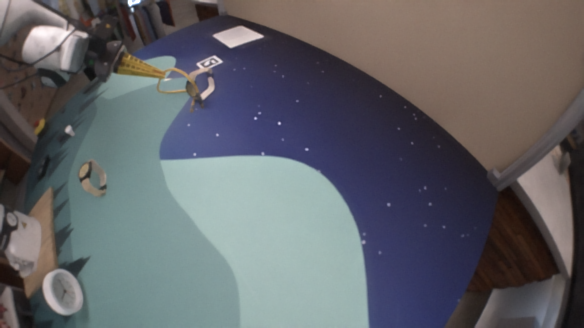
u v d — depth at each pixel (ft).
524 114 0.685
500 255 1.516
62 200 0.970
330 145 1.269
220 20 2.755
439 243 0.902
